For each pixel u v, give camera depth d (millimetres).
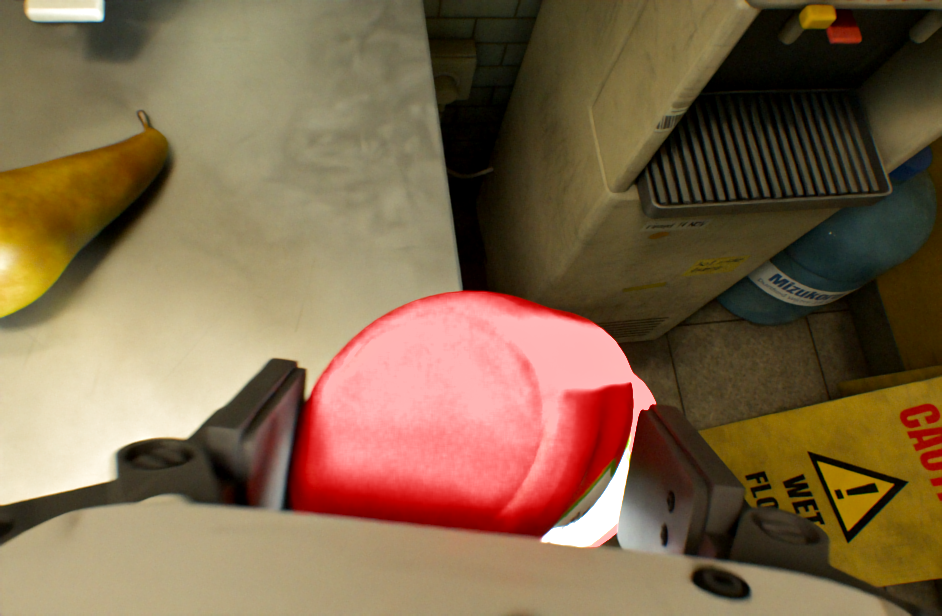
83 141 367
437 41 918
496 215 1158
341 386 137
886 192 700
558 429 120
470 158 1227
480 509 121
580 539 187
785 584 75
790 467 1062
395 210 383
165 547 65
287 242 367
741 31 472
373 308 363
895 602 97
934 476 876
